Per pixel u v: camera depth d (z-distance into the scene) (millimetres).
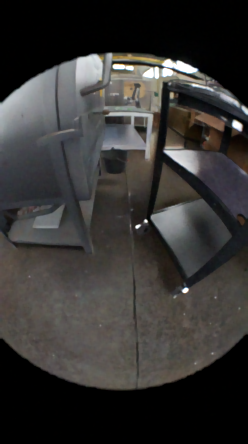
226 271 851
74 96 260
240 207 368
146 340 597
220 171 527
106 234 1107
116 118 2834
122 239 1079
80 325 660
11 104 175
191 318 663
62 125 340
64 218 1013
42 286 808
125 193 1413
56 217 994
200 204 1054
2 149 331
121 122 2933
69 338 582
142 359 491
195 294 777
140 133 2896
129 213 1245
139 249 1025
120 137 1952
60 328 623
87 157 541
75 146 411
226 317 584
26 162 420
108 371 410
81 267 929
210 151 707
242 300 630
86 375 350
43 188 535
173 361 437
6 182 469
